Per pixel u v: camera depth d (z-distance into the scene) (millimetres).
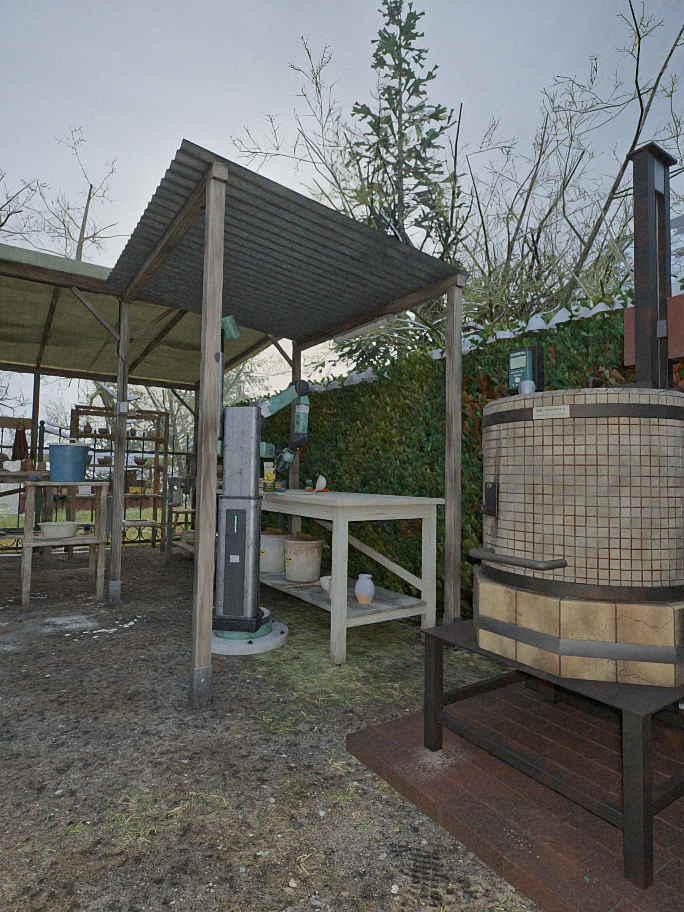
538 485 1310
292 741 1663
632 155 1794
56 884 1070
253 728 1743
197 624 1890
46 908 1011
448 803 1282
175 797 1365
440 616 3192
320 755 1582
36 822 1258
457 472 2678
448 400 2713
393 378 3415
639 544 1217
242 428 2599
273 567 3399
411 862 1149
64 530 3435
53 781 1426
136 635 2717
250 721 1793
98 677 2153
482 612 1411
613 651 1189
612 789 1362
